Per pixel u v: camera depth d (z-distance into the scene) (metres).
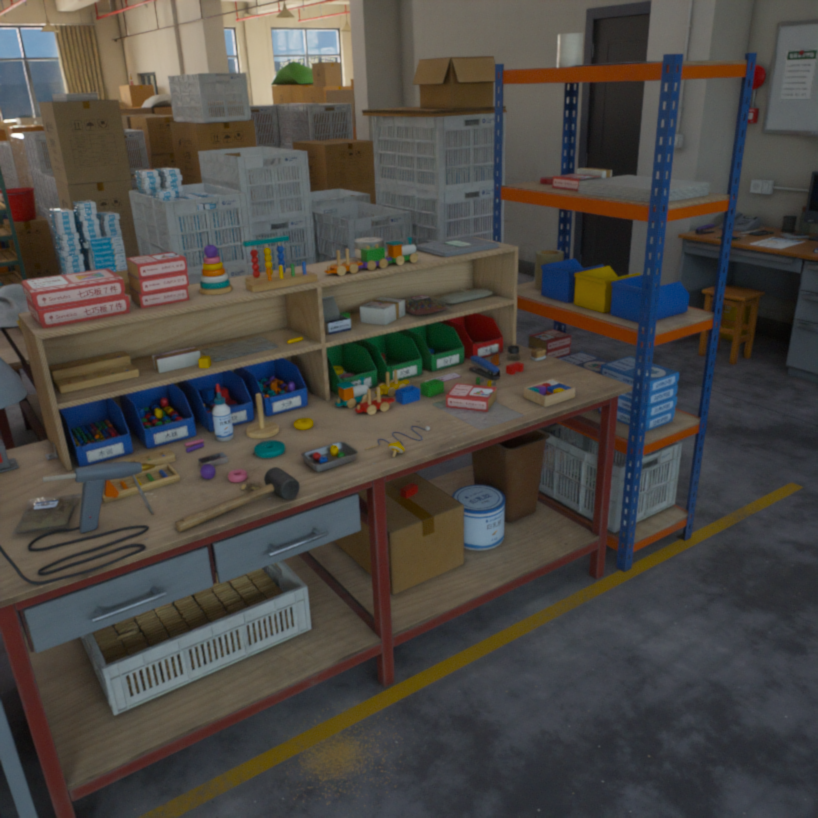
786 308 5.275
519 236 7.336
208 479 2.061
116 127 5.647
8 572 1.689
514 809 1.988
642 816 1.957
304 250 4.596
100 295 2.074
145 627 2.288
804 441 3.893
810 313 4.490
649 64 2.285
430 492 2.661
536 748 2.166
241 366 2.330
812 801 1.982
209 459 2.132
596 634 2.599
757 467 3.655
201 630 2.134
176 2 12.459
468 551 2.743
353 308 2.787
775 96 4.965
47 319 2.016
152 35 13.771
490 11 6.916
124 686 2.061
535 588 2.844
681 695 2.333
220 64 11.962
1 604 1.600
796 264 4.487
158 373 2.259
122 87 14.149
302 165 4.304
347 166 6.926
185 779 2.106
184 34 12.513
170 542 1.780
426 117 4.186
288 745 2.203
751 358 5.038
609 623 2.649
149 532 1.824
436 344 2.955
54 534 1.829
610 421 2.623
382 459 2.138
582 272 2.865
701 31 4.866
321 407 2.496
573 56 2.733
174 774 2.123
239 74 6.093
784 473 3.592
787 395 4.448
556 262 3.022
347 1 14.739
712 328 2.743
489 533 2.721
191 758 2.172
